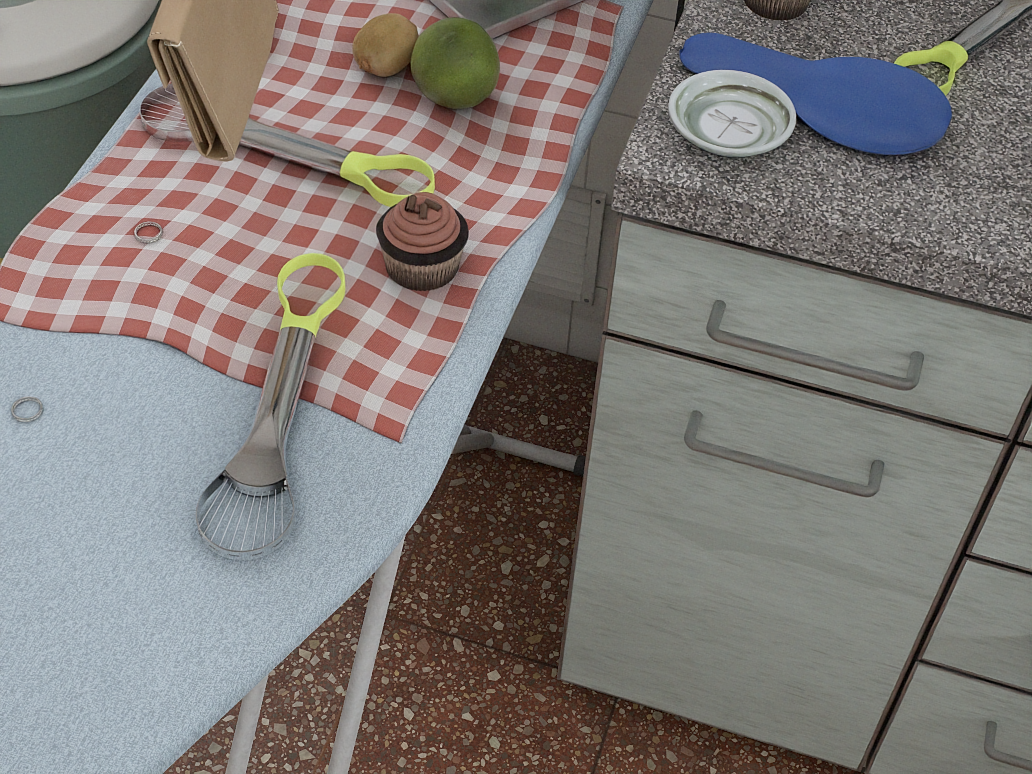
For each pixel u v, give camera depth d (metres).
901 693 1.598
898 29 1.310
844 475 1.385
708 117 1.213
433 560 2.030
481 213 1.207
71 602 0.970
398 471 1.046
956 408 1.283
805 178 1.186
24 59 1.662
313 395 1.083
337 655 1.934
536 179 1.234
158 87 1.286
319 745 1.856
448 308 1.141
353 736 1.597
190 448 1.050
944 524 1.391
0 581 0.977
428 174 1.213
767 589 1.541
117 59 1.716
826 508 1.425
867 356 1.272
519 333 2.268
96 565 0.988
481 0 1.354
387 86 1.299
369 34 1.279
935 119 1.216
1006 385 1.248
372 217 1.199
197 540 1.003
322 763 1.841
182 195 1.205
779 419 1.358
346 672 1.920
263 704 1.887
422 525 2.065
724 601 1.578
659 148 1.200
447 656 1.941
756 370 1.322
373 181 1.225
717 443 1.407
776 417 1.358
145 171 1.220
